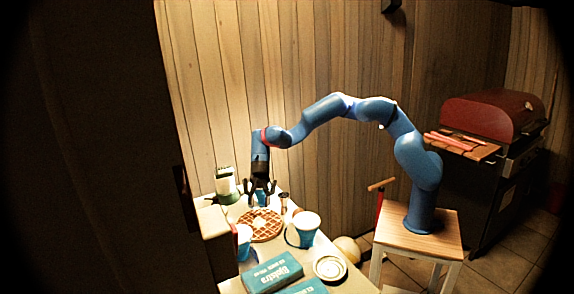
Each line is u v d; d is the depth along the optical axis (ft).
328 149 5.136
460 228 5.466
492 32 6.845
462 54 6.365
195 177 4.039
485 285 4.662
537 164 7.439
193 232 0.832
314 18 4.177
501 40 7.226
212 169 4.130
